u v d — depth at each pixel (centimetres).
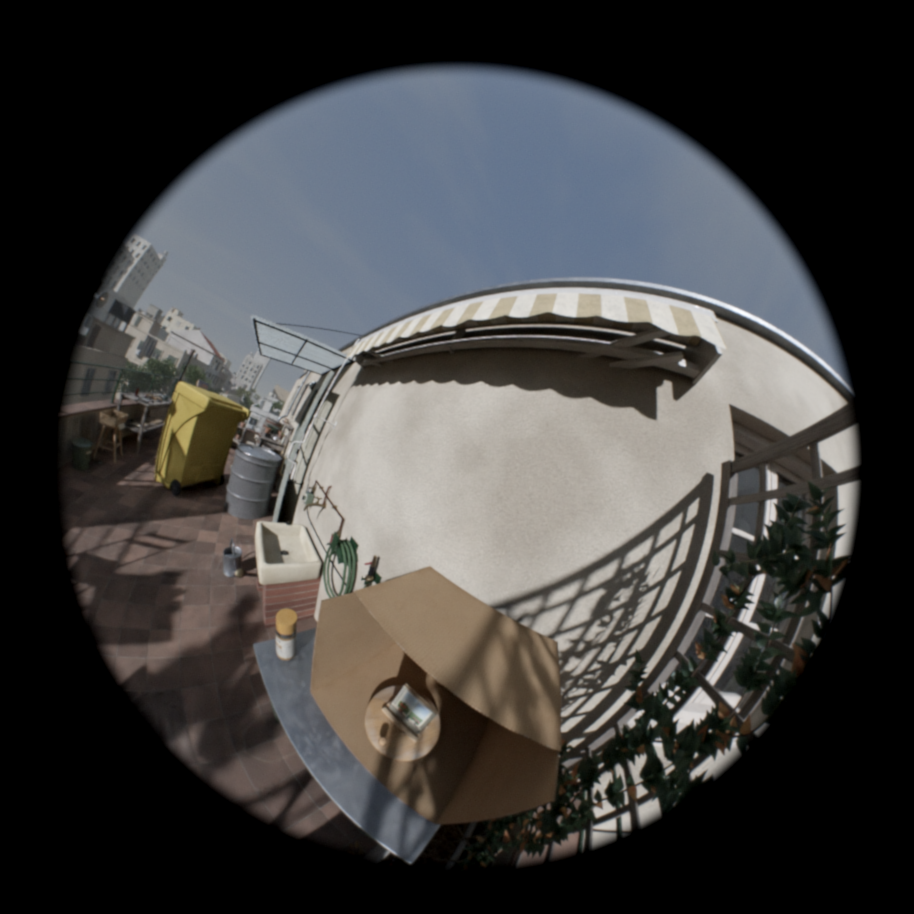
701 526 24.8
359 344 119.7
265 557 67.7
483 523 58.6
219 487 135.0
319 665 23.7
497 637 32.5
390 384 112.4
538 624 40.7
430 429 81.5
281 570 69.9
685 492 29.9
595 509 43.5
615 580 34.8
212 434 107.4
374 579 73.6
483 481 62.8
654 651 20.6
